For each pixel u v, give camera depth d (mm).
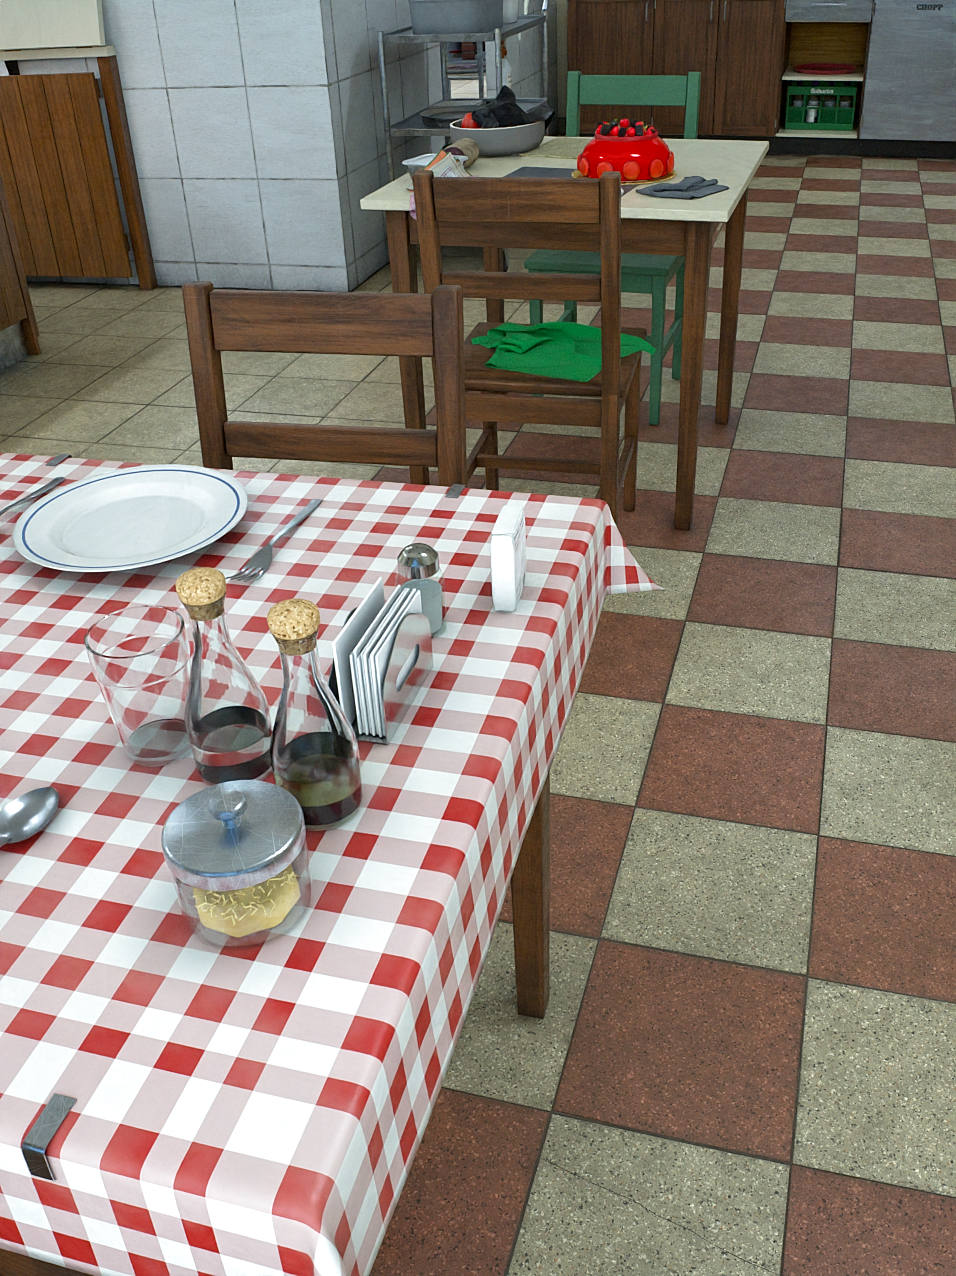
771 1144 1397
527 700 932
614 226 2061
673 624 2396
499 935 1703
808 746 2043
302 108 4159
